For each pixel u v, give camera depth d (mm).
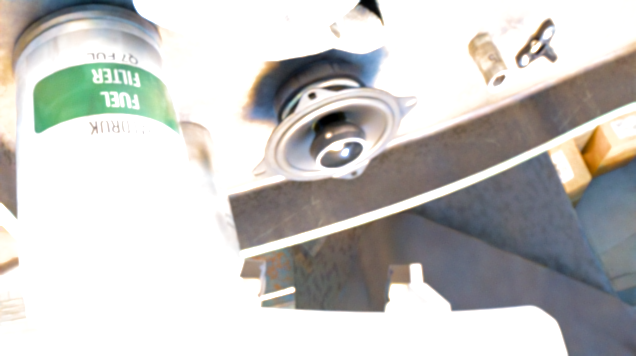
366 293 884
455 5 367
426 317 183
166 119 316
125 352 204
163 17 312
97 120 300
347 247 1024
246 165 496
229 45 322
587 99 410
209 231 387
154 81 330
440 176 452
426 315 185
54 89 322
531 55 397
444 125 473
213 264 371
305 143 411
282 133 387
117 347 207
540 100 439
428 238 850
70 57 330
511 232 845
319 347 186
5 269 523
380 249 887
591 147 1657
